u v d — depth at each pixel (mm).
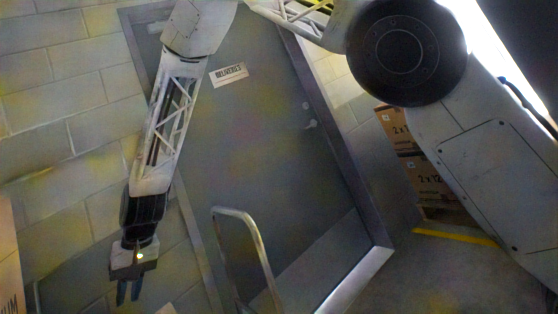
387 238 2176
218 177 1955
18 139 1458
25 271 1312
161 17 2194
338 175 2372
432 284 1743
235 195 1959
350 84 2598
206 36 584
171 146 677
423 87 339
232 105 2198
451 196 2141
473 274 1697
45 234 1377
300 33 443
